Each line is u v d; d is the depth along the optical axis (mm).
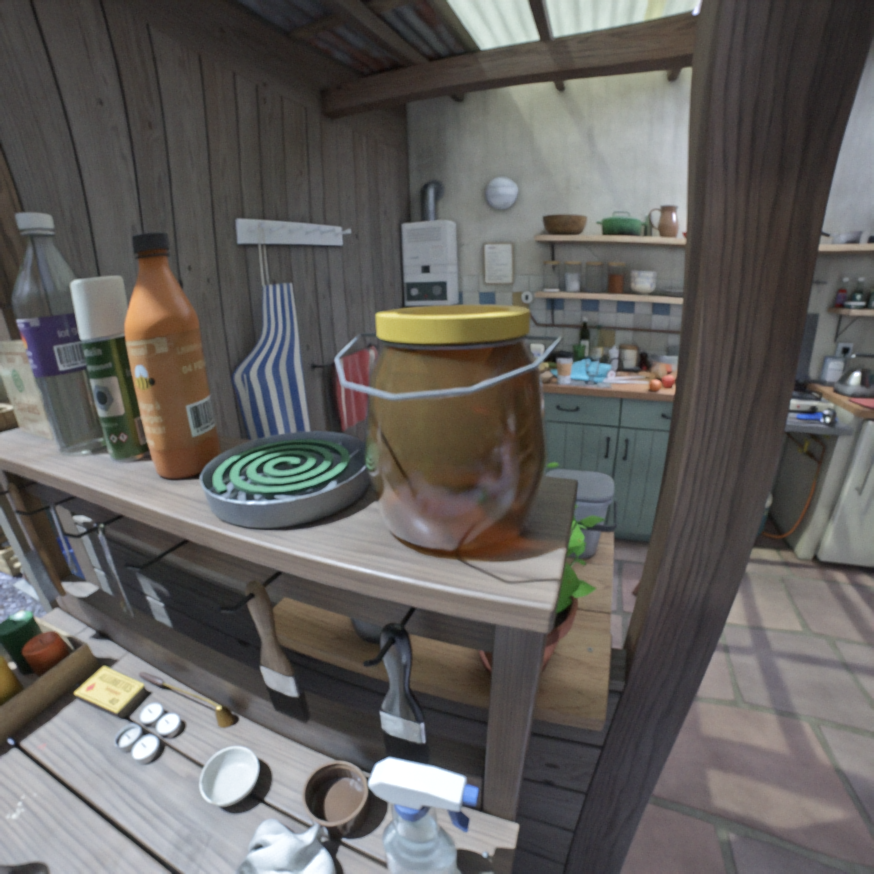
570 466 2329
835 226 1910
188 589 822
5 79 748
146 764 535
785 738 1180
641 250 2342
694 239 370
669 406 2038
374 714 734
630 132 2128
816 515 1922
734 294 336
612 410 2151
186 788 507
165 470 354
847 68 258
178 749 561
